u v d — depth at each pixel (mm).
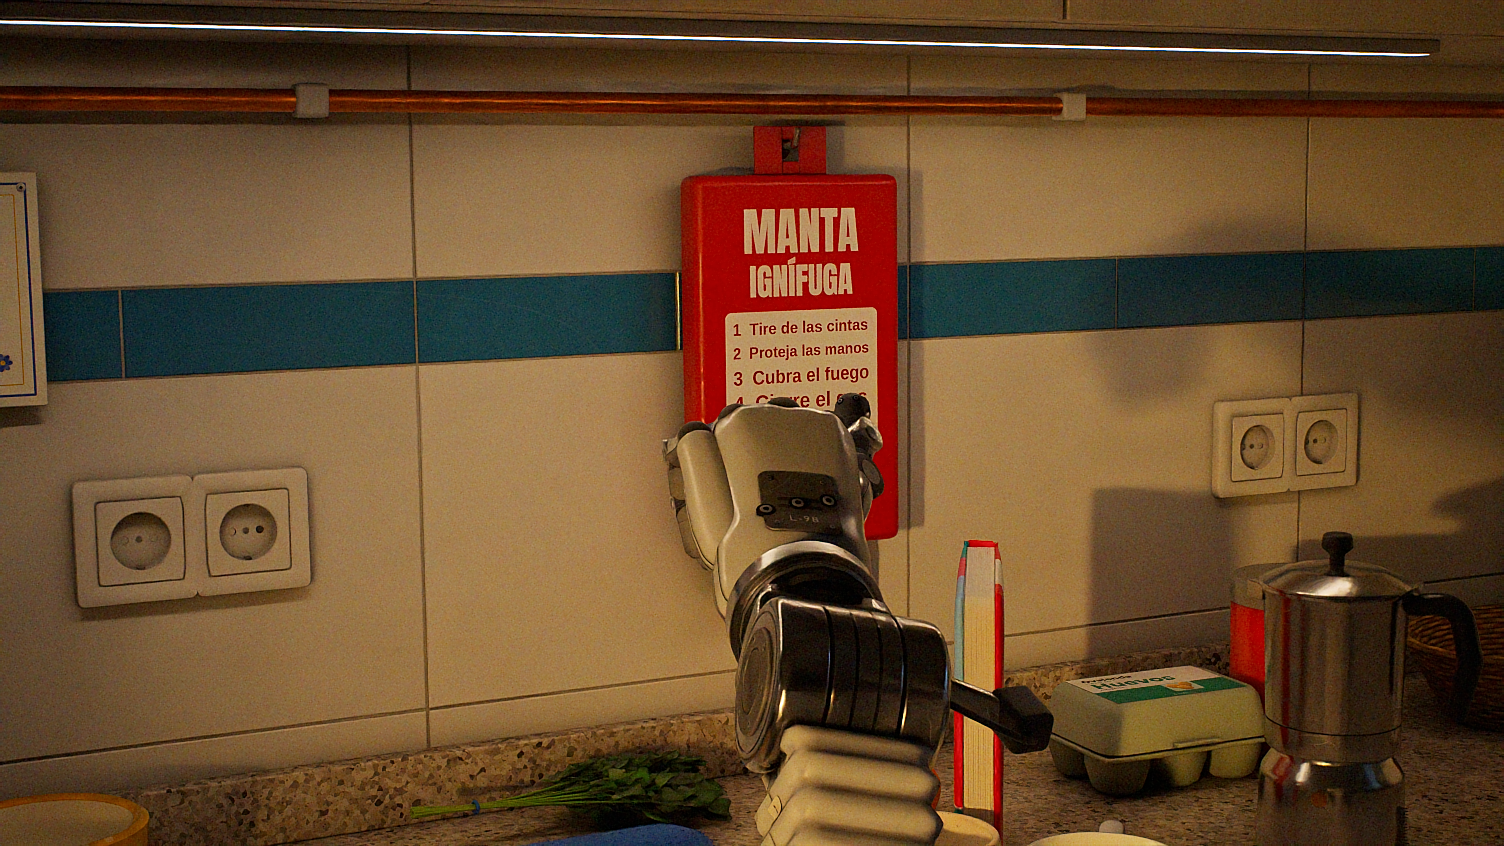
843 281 1498
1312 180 1744
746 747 750
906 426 1593
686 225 1457
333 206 1375
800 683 724
